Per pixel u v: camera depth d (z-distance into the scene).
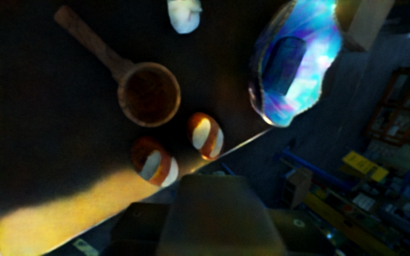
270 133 2.011
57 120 0.202
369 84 3.029
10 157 0.195
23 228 0.237
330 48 0.302
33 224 0.242
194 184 0.056
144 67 0.175
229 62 0.294
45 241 0.262
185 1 0.183
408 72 3.213
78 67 0.191
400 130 4.227
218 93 0.311
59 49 0.176
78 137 0.222
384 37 2.487
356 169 3.536
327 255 0.054
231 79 0.313
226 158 1.775
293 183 2.388
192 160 0.353
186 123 0.287
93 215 0.287
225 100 0.328
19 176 0.207
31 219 0.237
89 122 0.221
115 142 0.251
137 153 0.236
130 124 0.251
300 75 0.350
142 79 0.223
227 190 0.052
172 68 0.247
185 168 0.353
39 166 0.214
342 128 3.329
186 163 0.348
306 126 2.440
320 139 2.965
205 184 0.056
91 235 1.305
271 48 0.314
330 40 0.295
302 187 2.471
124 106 0.181
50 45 0.172
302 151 2.778
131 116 0.190
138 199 0.323
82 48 0.186
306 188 2.579
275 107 0.352
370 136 4.148
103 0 0.177
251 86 0.260
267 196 2.849
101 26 0.186
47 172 0.221
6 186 0.205
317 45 0.312
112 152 0.255
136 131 0.261
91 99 0.211
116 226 0.063
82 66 0.192
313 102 0.333
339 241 4.185
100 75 0.205
